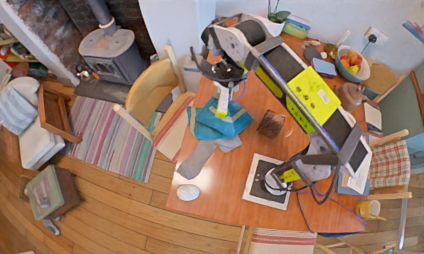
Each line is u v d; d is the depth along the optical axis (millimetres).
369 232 1173
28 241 999
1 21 606
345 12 701
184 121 998
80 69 1575
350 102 670
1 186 1152
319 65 803
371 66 875
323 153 229
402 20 544
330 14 754
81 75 1503
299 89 226
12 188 1173
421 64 692
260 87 795
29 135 1007
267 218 607
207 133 685
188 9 622
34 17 800
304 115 205
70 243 1086
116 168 1353
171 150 940
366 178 629
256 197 622
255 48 228
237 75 350
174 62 855
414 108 755
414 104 756
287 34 933
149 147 1426
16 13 620
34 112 1015
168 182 1342
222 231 1225
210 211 614
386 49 772
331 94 230
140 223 1219
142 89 773
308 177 316
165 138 959
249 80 806
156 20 698
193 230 1222
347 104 686
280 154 692
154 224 1223
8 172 1229
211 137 683
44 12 876
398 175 651
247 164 677
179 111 1016
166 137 961
